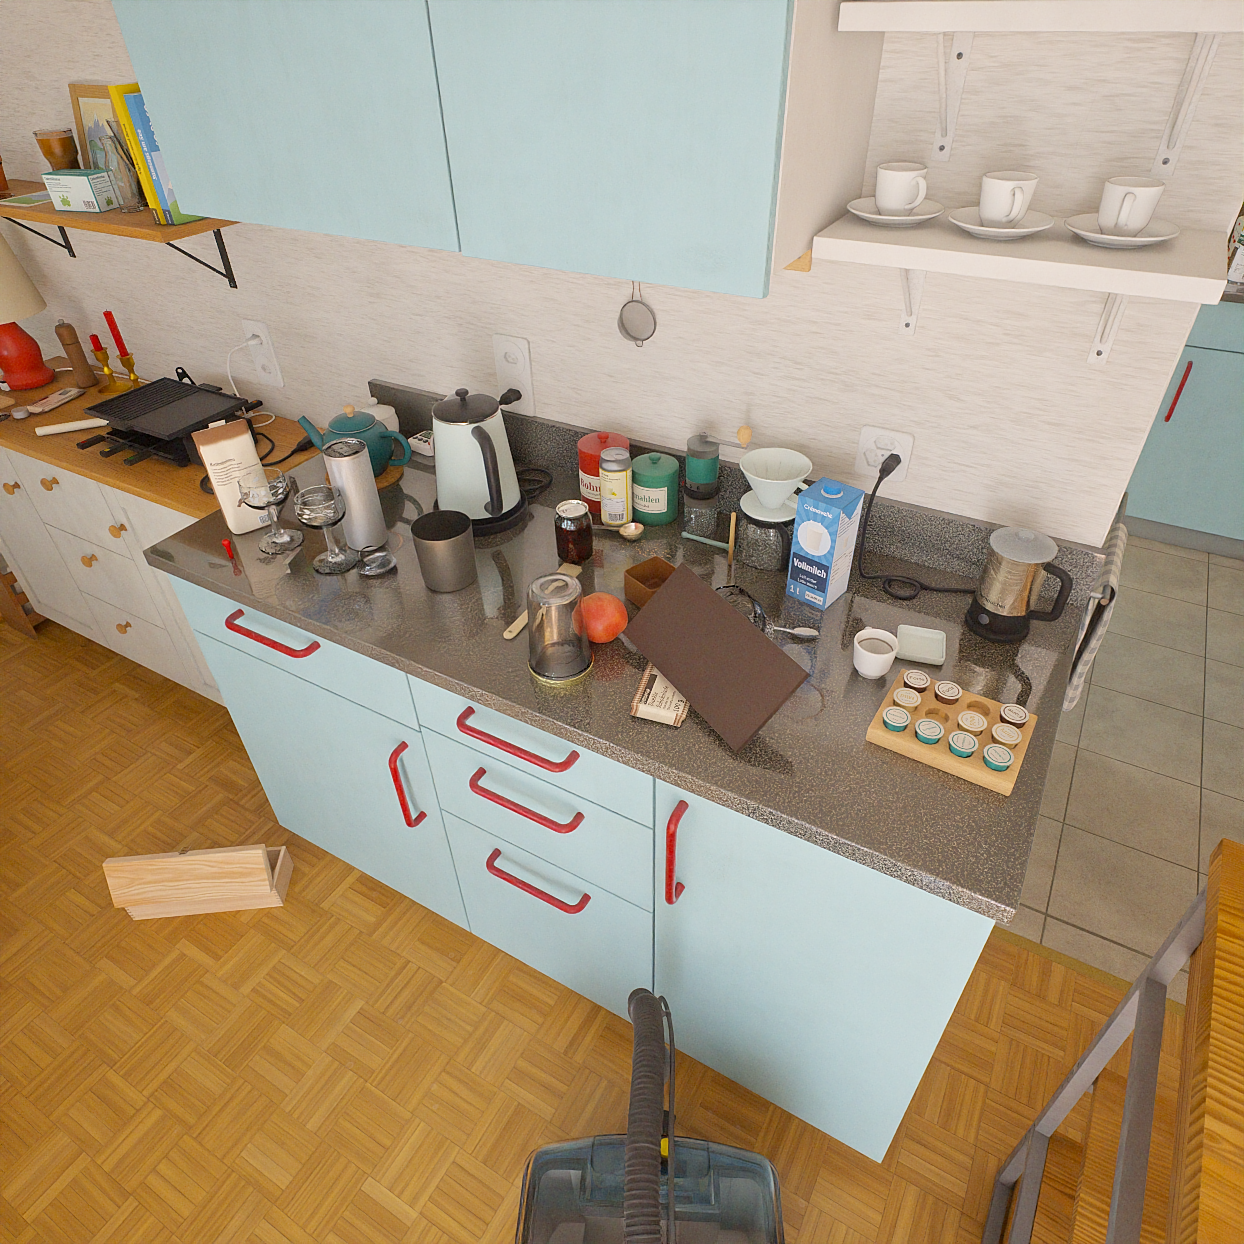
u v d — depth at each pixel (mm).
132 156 1599
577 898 1436
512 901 1580
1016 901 899
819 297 1264
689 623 1179
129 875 1845
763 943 1215
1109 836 2060
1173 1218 756
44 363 2442
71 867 2060
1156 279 862
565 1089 1621
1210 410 2737
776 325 1324
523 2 903
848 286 1234
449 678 1210
